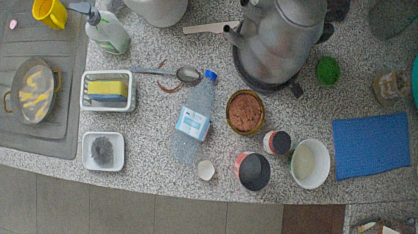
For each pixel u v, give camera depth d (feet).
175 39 2.265
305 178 2.132
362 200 2.108
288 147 1.825
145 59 2.253
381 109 2.182
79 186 5.072
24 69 2.217
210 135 2.186
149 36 2.272
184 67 2.212
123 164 2.174
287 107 2.197
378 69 2.217
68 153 2.179
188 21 2.279
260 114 2.084
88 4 1.607
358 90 2.202
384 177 2.122
